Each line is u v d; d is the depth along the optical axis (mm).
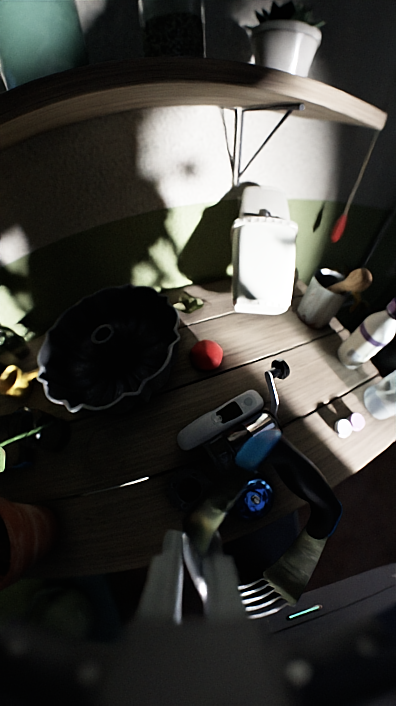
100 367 348
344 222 354
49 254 296
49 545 187
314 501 118
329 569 678
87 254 332
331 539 764
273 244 280
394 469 902
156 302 352
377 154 264
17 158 150
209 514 97
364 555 681
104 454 290
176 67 70
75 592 386
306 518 843
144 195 280
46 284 342
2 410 327
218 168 272
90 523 233
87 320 367
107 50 84
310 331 401
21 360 393
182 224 353
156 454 290
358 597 108
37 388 353
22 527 151
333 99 97
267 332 402
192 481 269
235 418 274
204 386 347
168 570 65
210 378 354
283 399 328
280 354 374
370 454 265
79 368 359
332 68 121
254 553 611
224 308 440
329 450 278
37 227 247
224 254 451
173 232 362
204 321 429
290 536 633
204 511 102
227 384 347
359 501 846
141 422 317
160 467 280
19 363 388
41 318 402
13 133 88
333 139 239
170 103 146
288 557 118
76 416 323
